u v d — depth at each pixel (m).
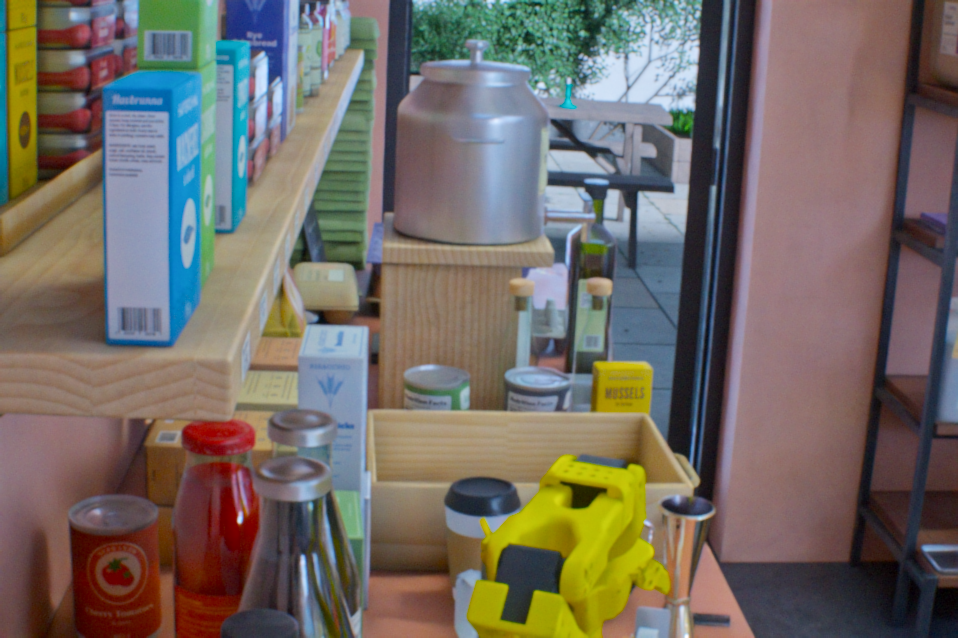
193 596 0.961
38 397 0.541
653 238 7.804
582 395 1.775
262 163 0.984
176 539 0.968
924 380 3.438
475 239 1.608
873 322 3.455
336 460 1.028
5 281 0.646
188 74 0.585
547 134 1.648
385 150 3.402
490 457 1.447
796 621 3.268
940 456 3.566
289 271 1.657
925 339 3.478
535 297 2.290
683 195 9.330
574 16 11.427
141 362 0.541
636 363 1.567
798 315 3.435
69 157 0.904
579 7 11.399
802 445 3.526
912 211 3.388
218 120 0.760
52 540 1.122
